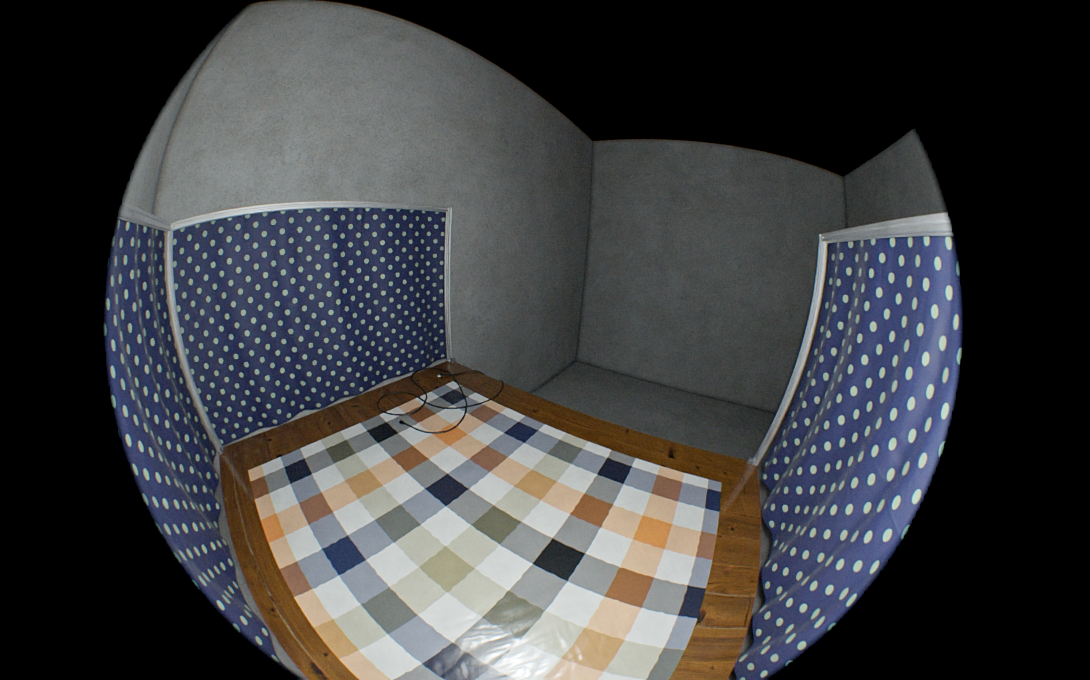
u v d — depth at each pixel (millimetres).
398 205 785
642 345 2562
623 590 278
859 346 212
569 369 2808
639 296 2485
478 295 1533
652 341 2496
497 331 1749
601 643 176
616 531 414
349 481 456
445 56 844
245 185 422
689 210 2029
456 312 1418
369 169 820
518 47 930
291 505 321
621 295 2586
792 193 1394
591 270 2708
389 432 659
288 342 585
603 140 2284
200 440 242
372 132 764
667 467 586
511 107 1339
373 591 224
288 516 290
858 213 844
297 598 125
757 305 1843
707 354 2198
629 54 879
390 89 731
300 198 627
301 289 596
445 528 404
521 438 709
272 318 534
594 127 2001
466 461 602
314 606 132
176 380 197
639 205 2280
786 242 1557
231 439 380
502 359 1857
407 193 1003
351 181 776
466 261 1398
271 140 437
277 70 285
